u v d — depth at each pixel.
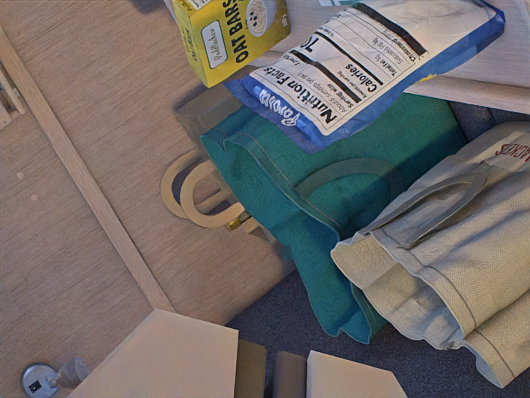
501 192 1.945
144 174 2.863
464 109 2.312
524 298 1.857
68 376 2.764
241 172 2.445
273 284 3.002
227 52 1.896
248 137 2.254
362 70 1.413
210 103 2.768
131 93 2.826
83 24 2.769
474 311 1.816
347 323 2.436
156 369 0.083
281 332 2.766
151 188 2.873
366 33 1.434
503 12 1.399
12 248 2.794
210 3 1.810
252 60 1.941
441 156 2.357
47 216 2.808
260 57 2.080
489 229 1.862
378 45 1.422
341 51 1.436
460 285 1.807
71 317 2.860
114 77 2.808
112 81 2.808
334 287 2.515
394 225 2.019
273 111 1.423
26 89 2.743
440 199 2.043
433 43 1.405
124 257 2.868
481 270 1.812
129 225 2.870
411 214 2.032
